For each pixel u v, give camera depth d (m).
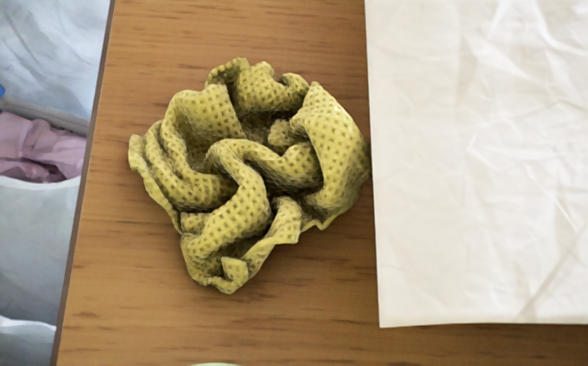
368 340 0.368
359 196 0.396
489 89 0.357
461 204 0.336
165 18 0.433
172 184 0.371
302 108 0.378
